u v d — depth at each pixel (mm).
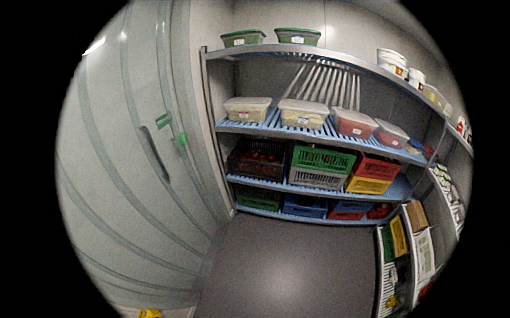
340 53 360
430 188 503
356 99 801
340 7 342
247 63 845
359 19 354
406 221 558
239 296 708
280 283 816
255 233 1227
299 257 1008
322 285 747
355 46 537
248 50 446
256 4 480
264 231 1245
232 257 1014
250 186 1075
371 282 602
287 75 850
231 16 555
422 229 389
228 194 1219
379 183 741
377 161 646
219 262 960
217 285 771
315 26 537
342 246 1028
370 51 508
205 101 677
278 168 881
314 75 797
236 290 754
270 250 1082
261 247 1108
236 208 1292
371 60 553
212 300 637
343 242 1061
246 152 1158
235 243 1132
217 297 672
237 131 732
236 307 614
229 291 739
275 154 1179
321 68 746
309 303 621
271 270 922
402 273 387
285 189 935
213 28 478
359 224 1046
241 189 1127
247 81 943
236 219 1349
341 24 455
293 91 919
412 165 869
